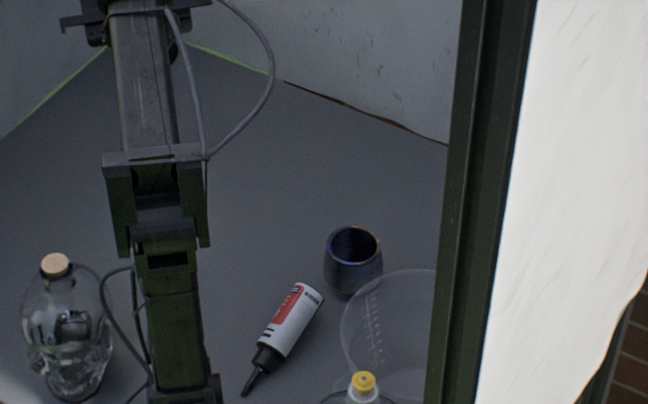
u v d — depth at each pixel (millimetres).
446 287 858
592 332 1347
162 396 1272
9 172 1708
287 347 1455
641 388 1923
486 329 864
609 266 1269
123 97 1112
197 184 1084
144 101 1110
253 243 1614
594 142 935
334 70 1776
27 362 1480
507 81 707
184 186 1083
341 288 1522
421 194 1676
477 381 922
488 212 786
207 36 1880
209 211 1654
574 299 1146
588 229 1066
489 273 825
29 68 1758
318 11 1714
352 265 1493
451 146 766
